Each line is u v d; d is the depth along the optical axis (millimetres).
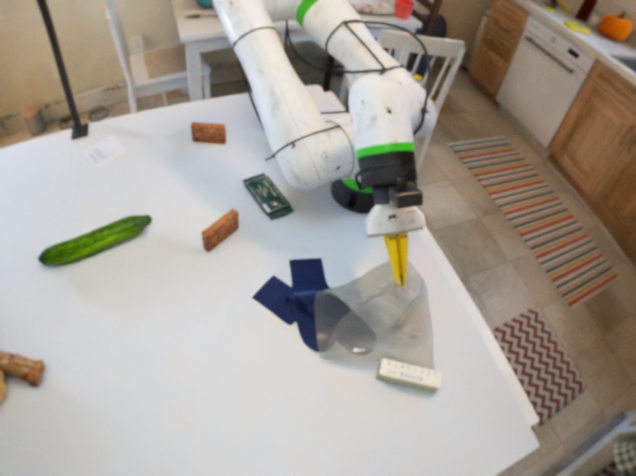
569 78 2079
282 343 774
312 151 772
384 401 720
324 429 677
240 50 785
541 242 2036
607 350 1643
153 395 675
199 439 638
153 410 657
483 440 679
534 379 1528
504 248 1983
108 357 705
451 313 855
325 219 983
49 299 758
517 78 2496
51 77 2066
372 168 619
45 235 859
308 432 671
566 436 1368
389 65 755
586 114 2056
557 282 1873
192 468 603
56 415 611
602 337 1689
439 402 726
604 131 1965
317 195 1030
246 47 773
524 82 2447
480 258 1923
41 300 753
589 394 1492
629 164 1861
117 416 637
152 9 2043
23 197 924
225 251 894
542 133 2436
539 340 1652
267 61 771
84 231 881
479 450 666
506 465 646
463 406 723
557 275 1902
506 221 2109
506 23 2419
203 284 835
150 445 616
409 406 717
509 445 672
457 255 1919
